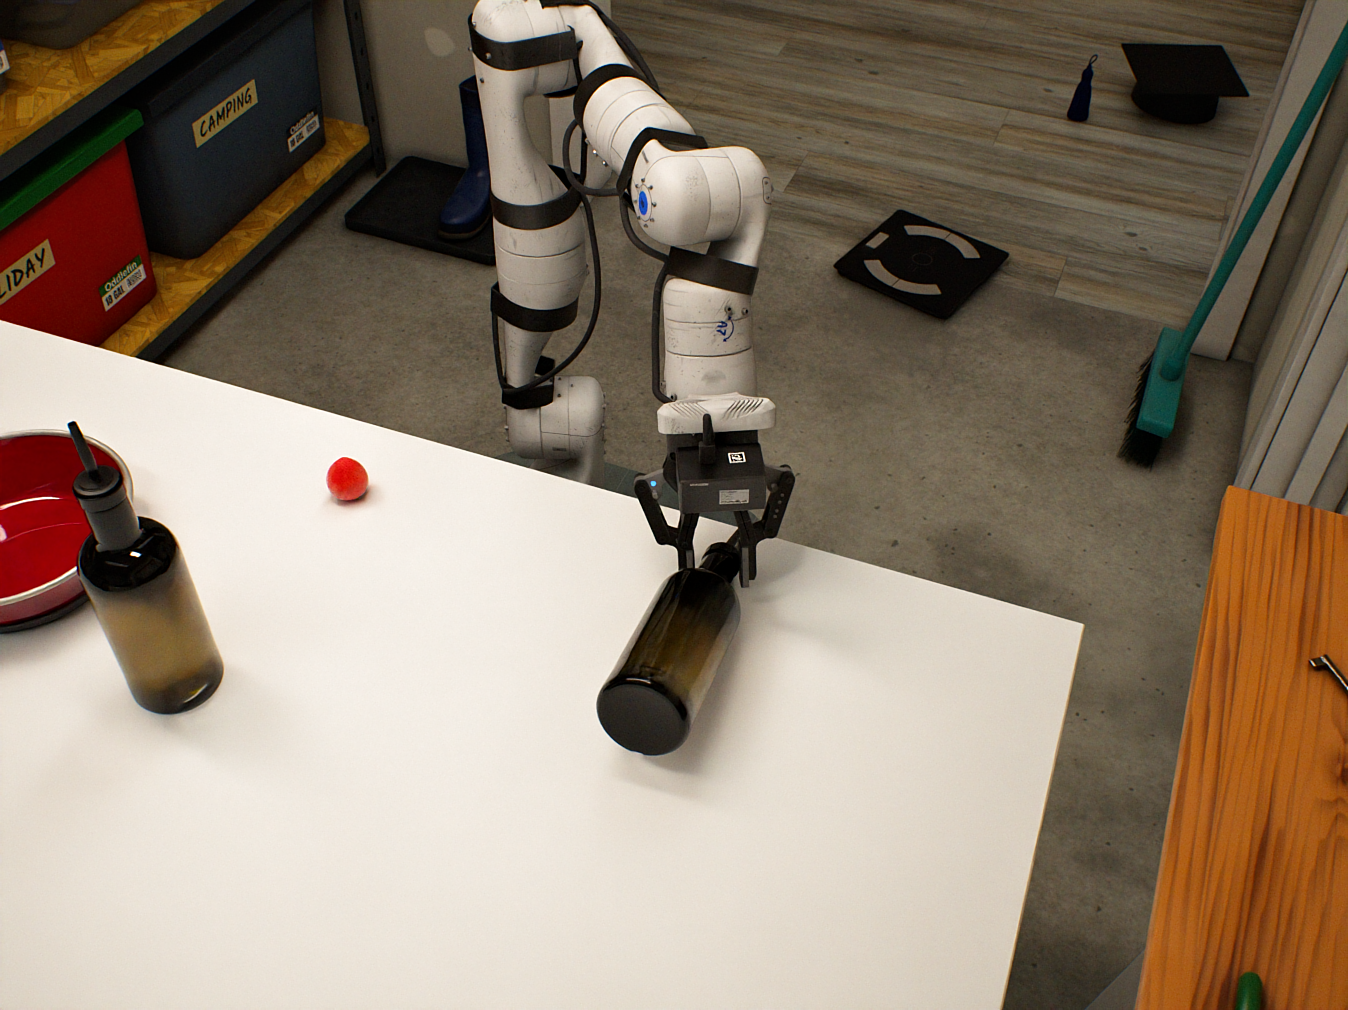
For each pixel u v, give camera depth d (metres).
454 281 2.677
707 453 1.018
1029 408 2.424
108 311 2.355
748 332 1.063
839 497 2.260
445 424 2.379
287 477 1.258
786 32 3.441
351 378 2.465
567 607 1.150
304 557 1.187
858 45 3.395
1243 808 0.784
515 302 1.369
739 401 1.041
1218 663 0.859
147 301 2.447
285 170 2.727
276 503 1.234
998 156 3.028
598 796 1.019
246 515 1.223
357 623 1.135
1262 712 0.832
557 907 0.954
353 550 1.194
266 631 1.128
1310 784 0.796
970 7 3.551
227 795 1.016
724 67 3.308
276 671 1.099
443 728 1.061
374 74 2.866
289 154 2.722
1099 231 2.823
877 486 2.280
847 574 1.179
